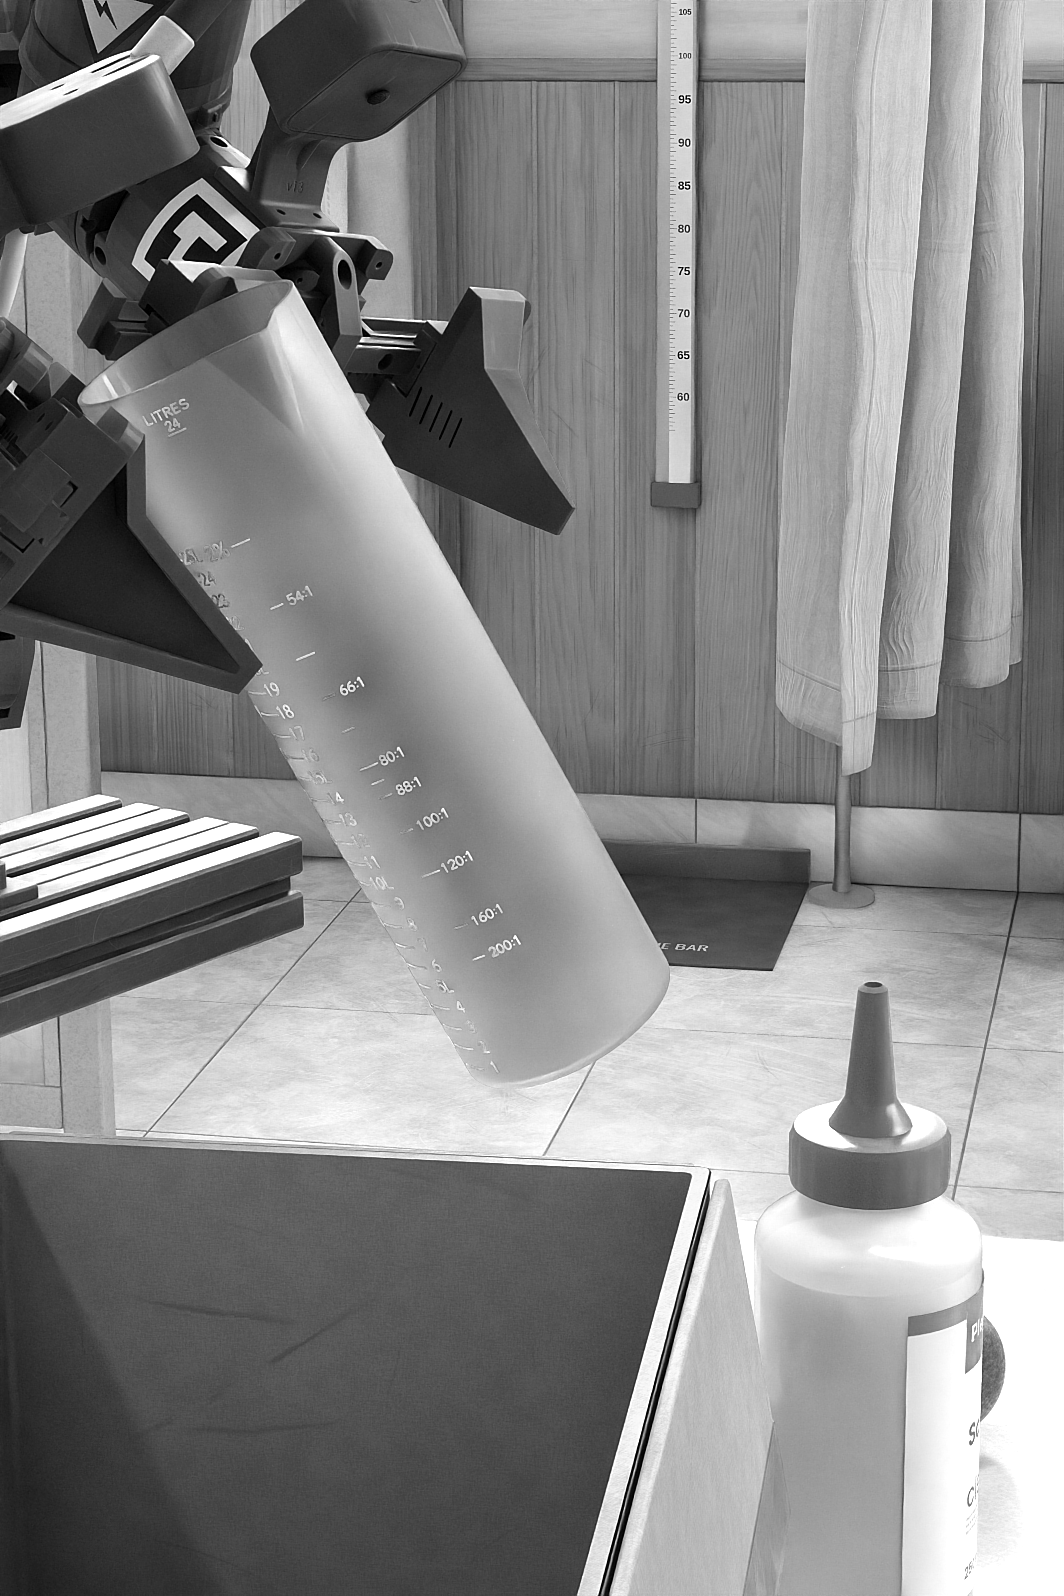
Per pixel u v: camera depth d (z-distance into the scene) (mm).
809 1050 3531
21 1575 776
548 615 4116
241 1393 757
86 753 2856
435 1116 3346
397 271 3707
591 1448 748
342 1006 3682
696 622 4083
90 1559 773
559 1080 3446
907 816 4090
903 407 3349
